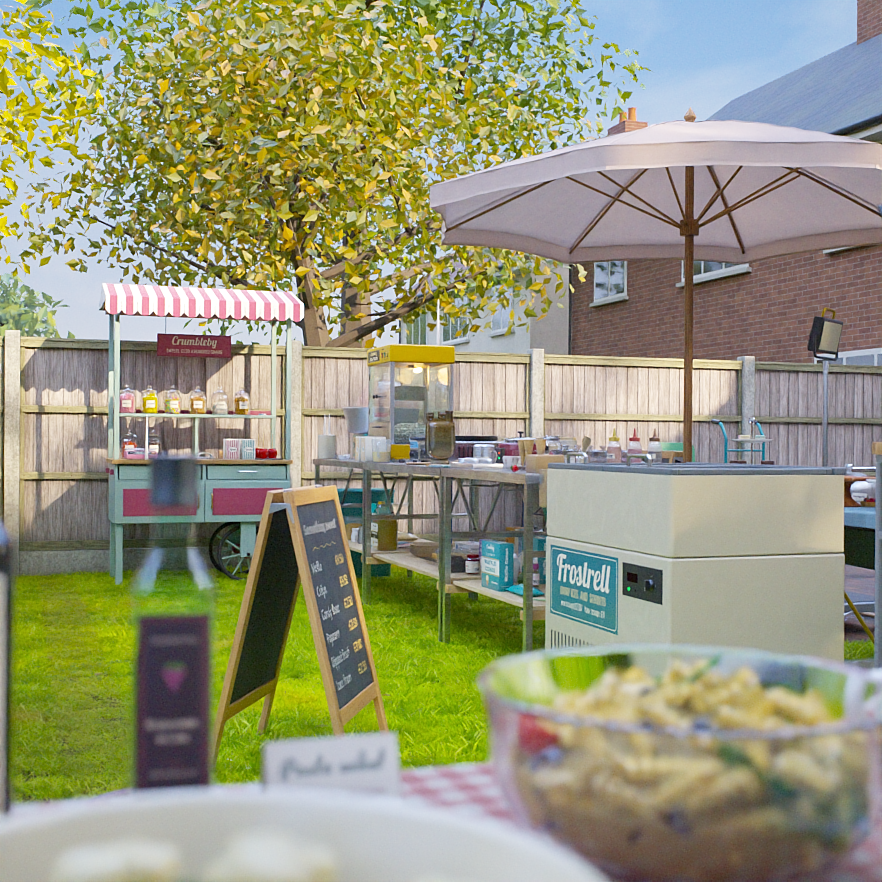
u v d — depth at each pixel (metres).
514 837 0.399
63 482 8.358
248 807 0.441
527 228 6.454
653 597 3.755
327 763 0.744
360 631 3.771
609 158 4.450
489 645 5.515
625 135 4.668
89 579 8.005
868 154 4.403
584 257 6.832
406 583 7.959
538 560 5.480
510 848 0.397
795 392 10.400
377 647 5.484
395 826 0.429
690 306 5.603
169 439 8.603
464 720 4.028
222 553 8.707
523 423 9.535
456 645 5.558
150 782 0.680
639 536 3.846
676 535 3.676
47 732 3.896
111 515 7.981
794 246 6.520
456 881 0.412
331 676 3.365
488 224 6.289
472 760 3.570
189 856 0.436
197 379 8.669
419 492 9.245
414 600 7.018
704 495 3.709
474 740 3.714
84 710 4.225
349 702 3.483
